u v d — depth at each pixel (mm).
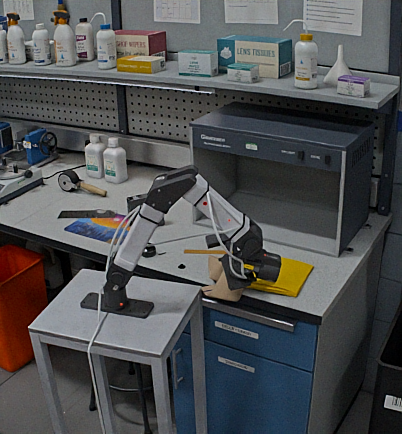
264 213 2203
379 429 1987
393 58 1931
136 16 2395
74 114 2788
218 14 2210
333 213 2189
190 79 2040
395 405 1905
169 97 2479
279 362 1834
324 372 1898
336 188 2166
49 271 3109
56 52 2348
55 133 2824
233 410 2021
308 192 2232
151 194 1459
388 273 2326
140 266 1914
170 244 2032
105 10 2459
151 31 2307
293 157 1856
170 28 2340
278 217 2170
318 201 2225
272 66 2012
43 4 2616
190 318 1781
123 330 1564
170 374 2445
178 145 2500
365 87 1781
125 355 1513
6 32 2682
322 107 2158
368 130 1937
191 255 1961
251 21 2154
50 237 2099
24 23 2722
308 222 2128
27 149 2688
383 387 1899
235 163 2333
